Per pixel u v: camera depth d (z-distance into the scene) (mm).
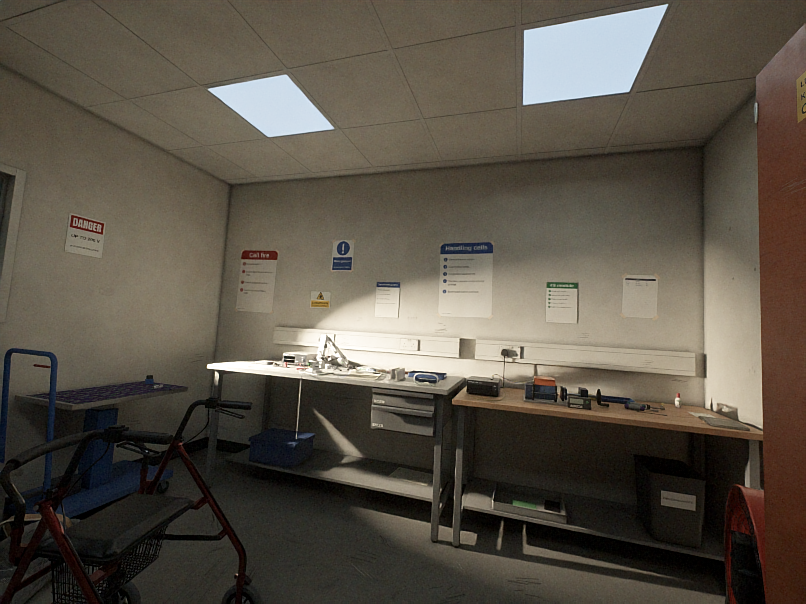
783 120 831
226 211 3637
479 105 2171
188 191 3219
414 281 3005
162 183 2986
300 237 3376
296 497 2588
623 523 2124
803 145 769
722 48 1656
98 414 2261
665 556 2126
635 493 2410
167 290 3057
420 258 3008
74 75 2105
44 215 2257
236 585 1442
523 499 2354
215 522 2214
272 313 3391
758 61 1719
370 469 2713
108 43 1839
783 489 794
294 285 3348
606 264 2588
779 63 850
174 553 1904
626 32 1599
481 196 2902
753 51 1663
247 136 2693
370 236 3162
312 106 2276
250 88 2134
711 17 1503
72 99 2346
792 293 786
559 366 2618
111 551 1072
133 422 2820
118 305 2688
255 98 2227
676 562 2074
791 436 776
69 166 2373
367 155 2886
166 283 3046
